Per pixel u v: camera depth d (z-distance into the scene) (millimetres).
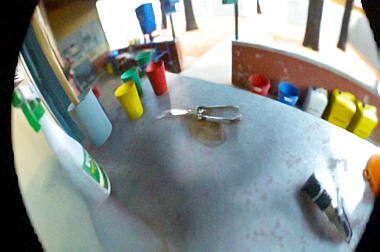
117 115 442
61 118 841
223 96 403
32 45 420
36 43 455
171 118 375
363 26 2181
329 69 896
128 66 3188
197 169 259
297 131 268
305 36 2687
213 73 2206
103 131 348
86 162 191
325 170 186
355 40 3060
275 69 1369
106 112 2041
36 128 93
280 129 284
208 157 273
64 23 2259
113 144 343
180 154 289
